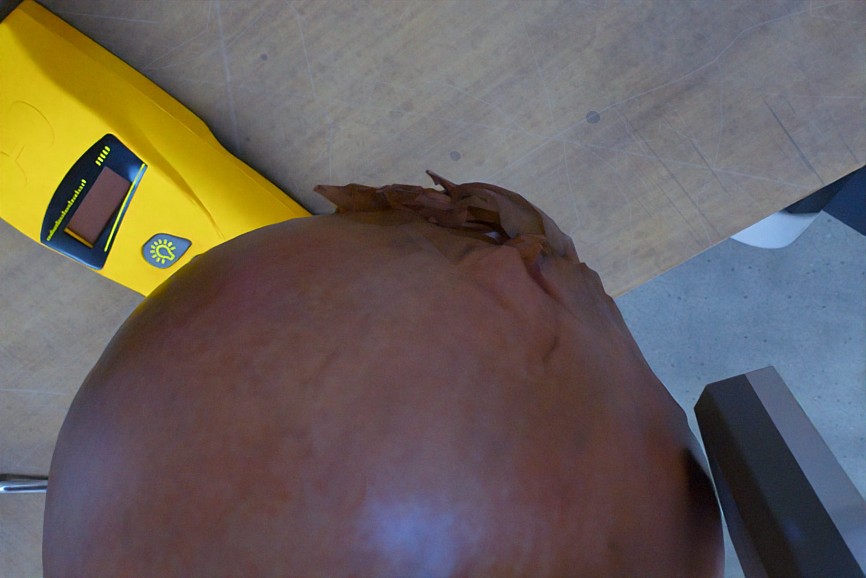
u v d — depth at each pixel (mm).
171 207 361
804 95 332
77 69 355
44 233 376
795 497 99
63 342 447
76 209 367
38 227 375
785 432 110
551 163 361
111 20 364
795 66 328
